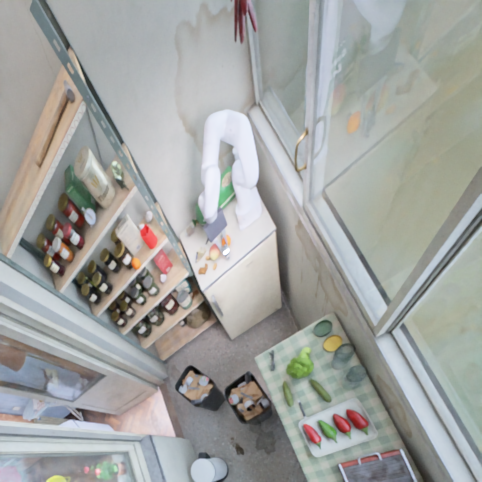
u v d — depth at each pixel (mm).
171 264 1677
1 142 1015
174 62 963
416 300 690
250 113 1153
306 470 1188
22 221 1083
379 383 996
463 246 501
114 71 938
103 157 1155
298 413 1204
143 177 1271
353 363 1074
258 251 1362
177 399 2619
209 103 1099
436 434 817
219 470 2054
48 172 960
